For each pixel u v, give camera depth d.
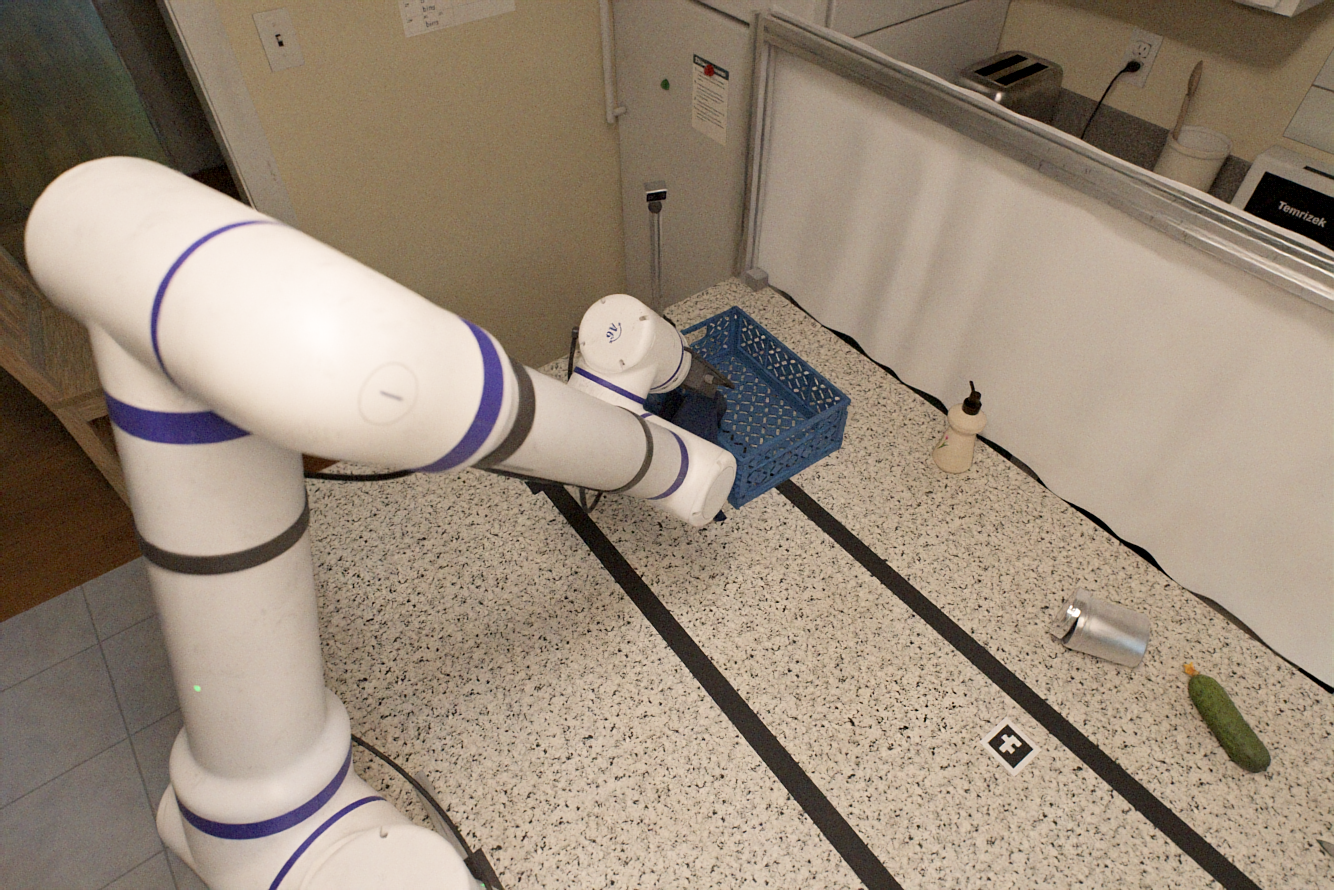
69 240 0.481
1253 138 1.694
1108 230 1.164
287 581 0.638
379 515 1.412
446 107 1.957
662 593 1.309
